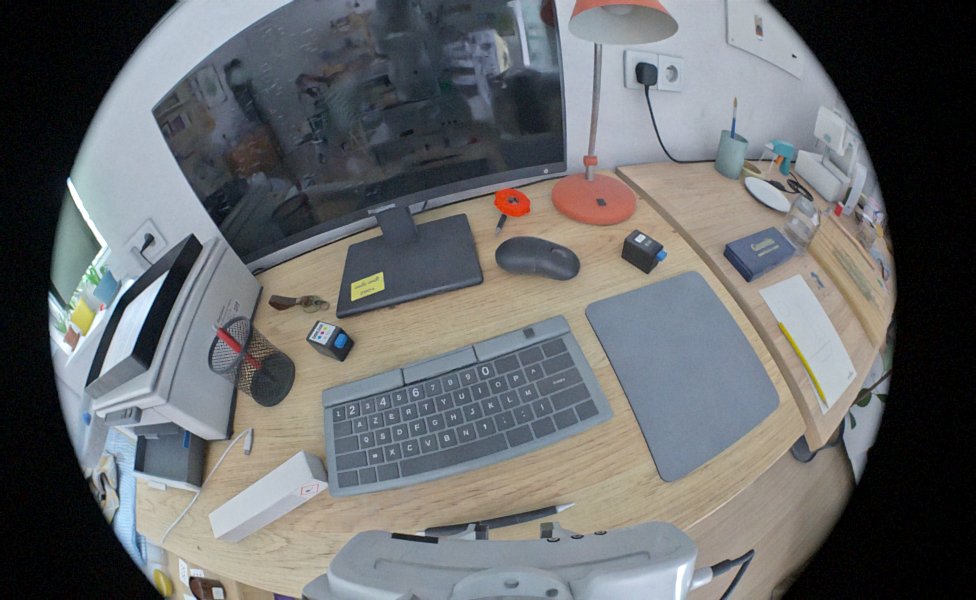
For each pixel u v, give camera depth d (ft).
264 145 0.858
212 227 1.454
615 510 0.676
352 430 0.931
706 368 0.856
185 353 0.868
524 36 0.741
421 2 0.607
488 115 0.970
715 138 1.677
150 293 1.035
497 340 1.052
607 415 0.825
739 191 1.467
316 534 0.736
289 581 0.606
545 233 1.442
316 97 0.788
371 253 1.512
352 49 0.691
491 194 1.733
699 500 0.610
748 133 1.621
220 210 0.989
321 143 0.927
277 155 0.907
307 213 1.134
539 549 0.432
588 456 0.800
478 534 0.586
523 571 0.308
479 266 1.318
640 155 1.772
